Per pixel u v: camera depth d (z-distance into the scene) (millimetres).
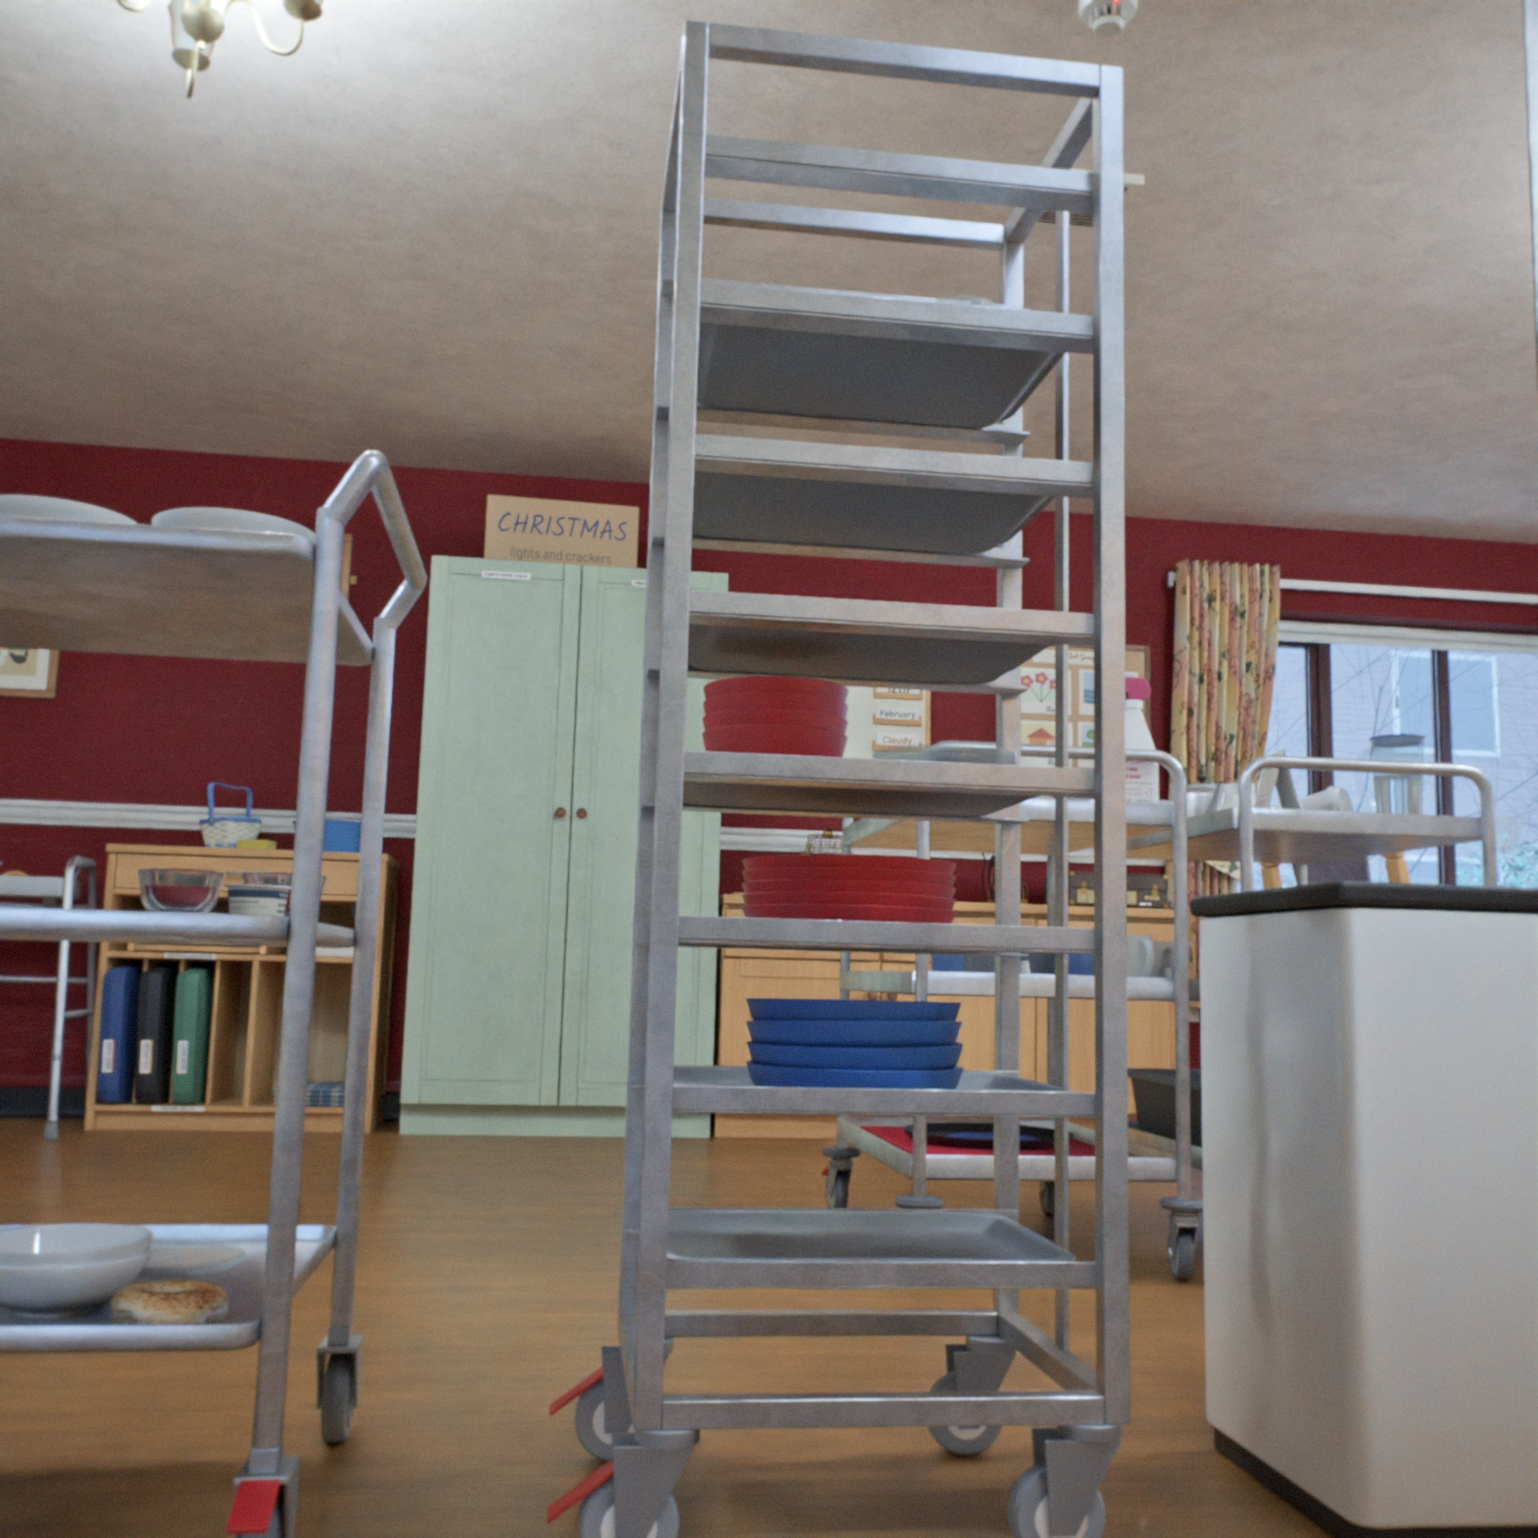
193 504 5480
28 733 5299
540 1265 2786
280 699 5432
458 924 4936
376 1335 2231
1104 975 1480
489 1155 4396
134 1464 1639
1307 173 3434
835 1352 2199
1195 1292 2701
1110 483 1548
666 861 1436
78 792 5296
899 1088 1518
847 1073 1509
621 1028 4964
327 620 1374
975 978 2807
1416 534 6115
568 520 5232
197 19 2540
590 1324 2333
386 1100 5299
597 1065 4938
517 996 4932
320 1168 4028
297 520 5523
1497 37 2933
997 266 3915
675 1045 4981
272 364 4683
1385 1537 1464
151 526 1345
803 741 1586
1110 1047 1471
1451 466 5317
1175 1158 2816
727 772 1479
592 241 3838
